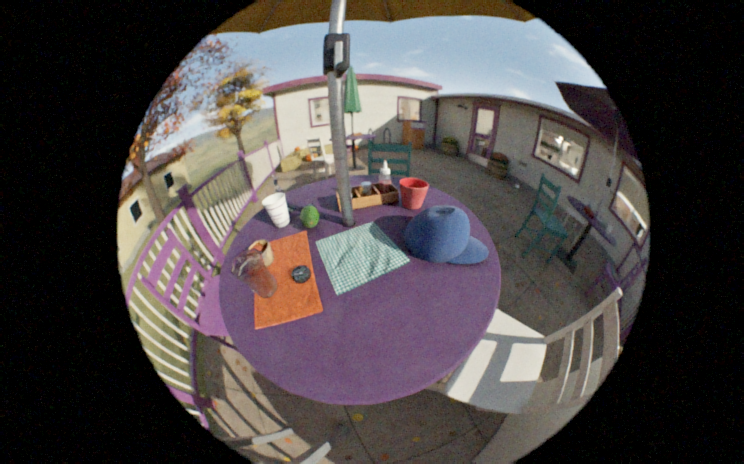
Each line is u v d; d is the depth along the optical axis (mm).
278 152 3889
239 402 291
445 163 3960
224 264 364
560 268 1127
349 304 314
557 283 988
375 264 399
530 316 824
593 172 1057
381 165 3542
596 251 1197
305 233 487
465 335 251
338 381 189
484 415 356
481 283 344
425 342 249
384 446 285
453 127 4767
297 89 3197
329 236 483
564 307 761
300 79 2865
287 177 3201
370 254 425
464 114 4050
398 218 558
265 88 2561
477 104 3397
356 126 4758
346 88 2173
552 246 1425
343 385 184
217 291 535
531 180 2810
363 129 4909
